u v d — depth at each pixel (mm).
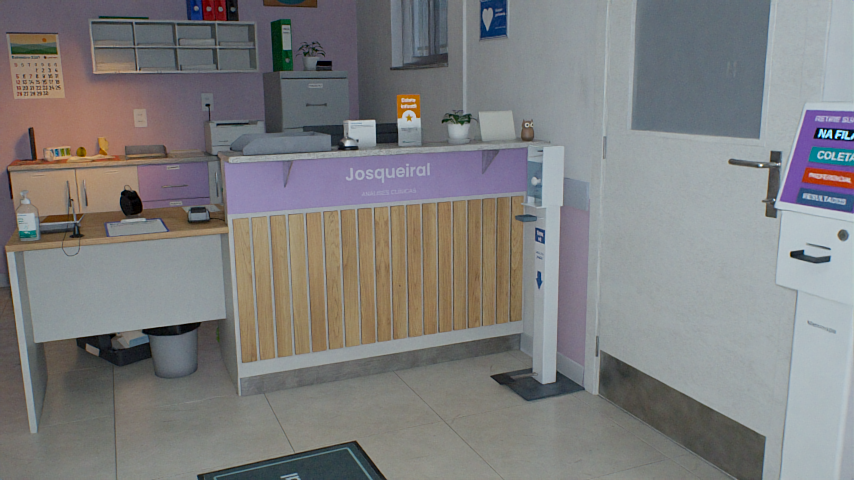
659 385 2758
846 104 1757
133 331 3715
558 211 3090
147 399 3160
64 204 4667
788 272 1864
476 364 3501
